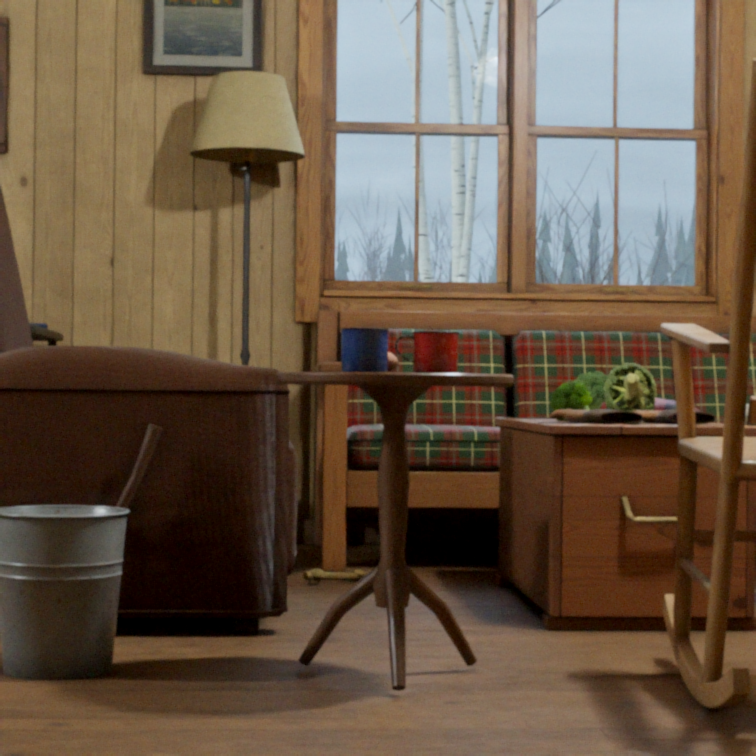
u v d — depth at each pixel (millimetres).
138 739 2540
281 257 5753
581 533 3741
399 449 3084
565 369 5586
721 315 5828
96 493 3564
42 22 5709
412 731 2623
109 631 3111
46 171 5706
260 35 5735
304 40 5746
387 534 3082
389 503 3078
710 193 5905
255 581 3585
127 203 5722
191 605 3577
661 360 5624
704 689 2809
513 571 4337
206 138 5407
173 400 3578
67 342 5705
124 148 5722
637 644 3557
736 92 5838
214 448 3581
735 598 3762
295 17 5762
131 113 5725
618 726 2679
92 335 5711
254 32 5734
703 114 5971
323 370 4839
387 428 3090
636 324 5721
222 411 3584
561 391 4178
